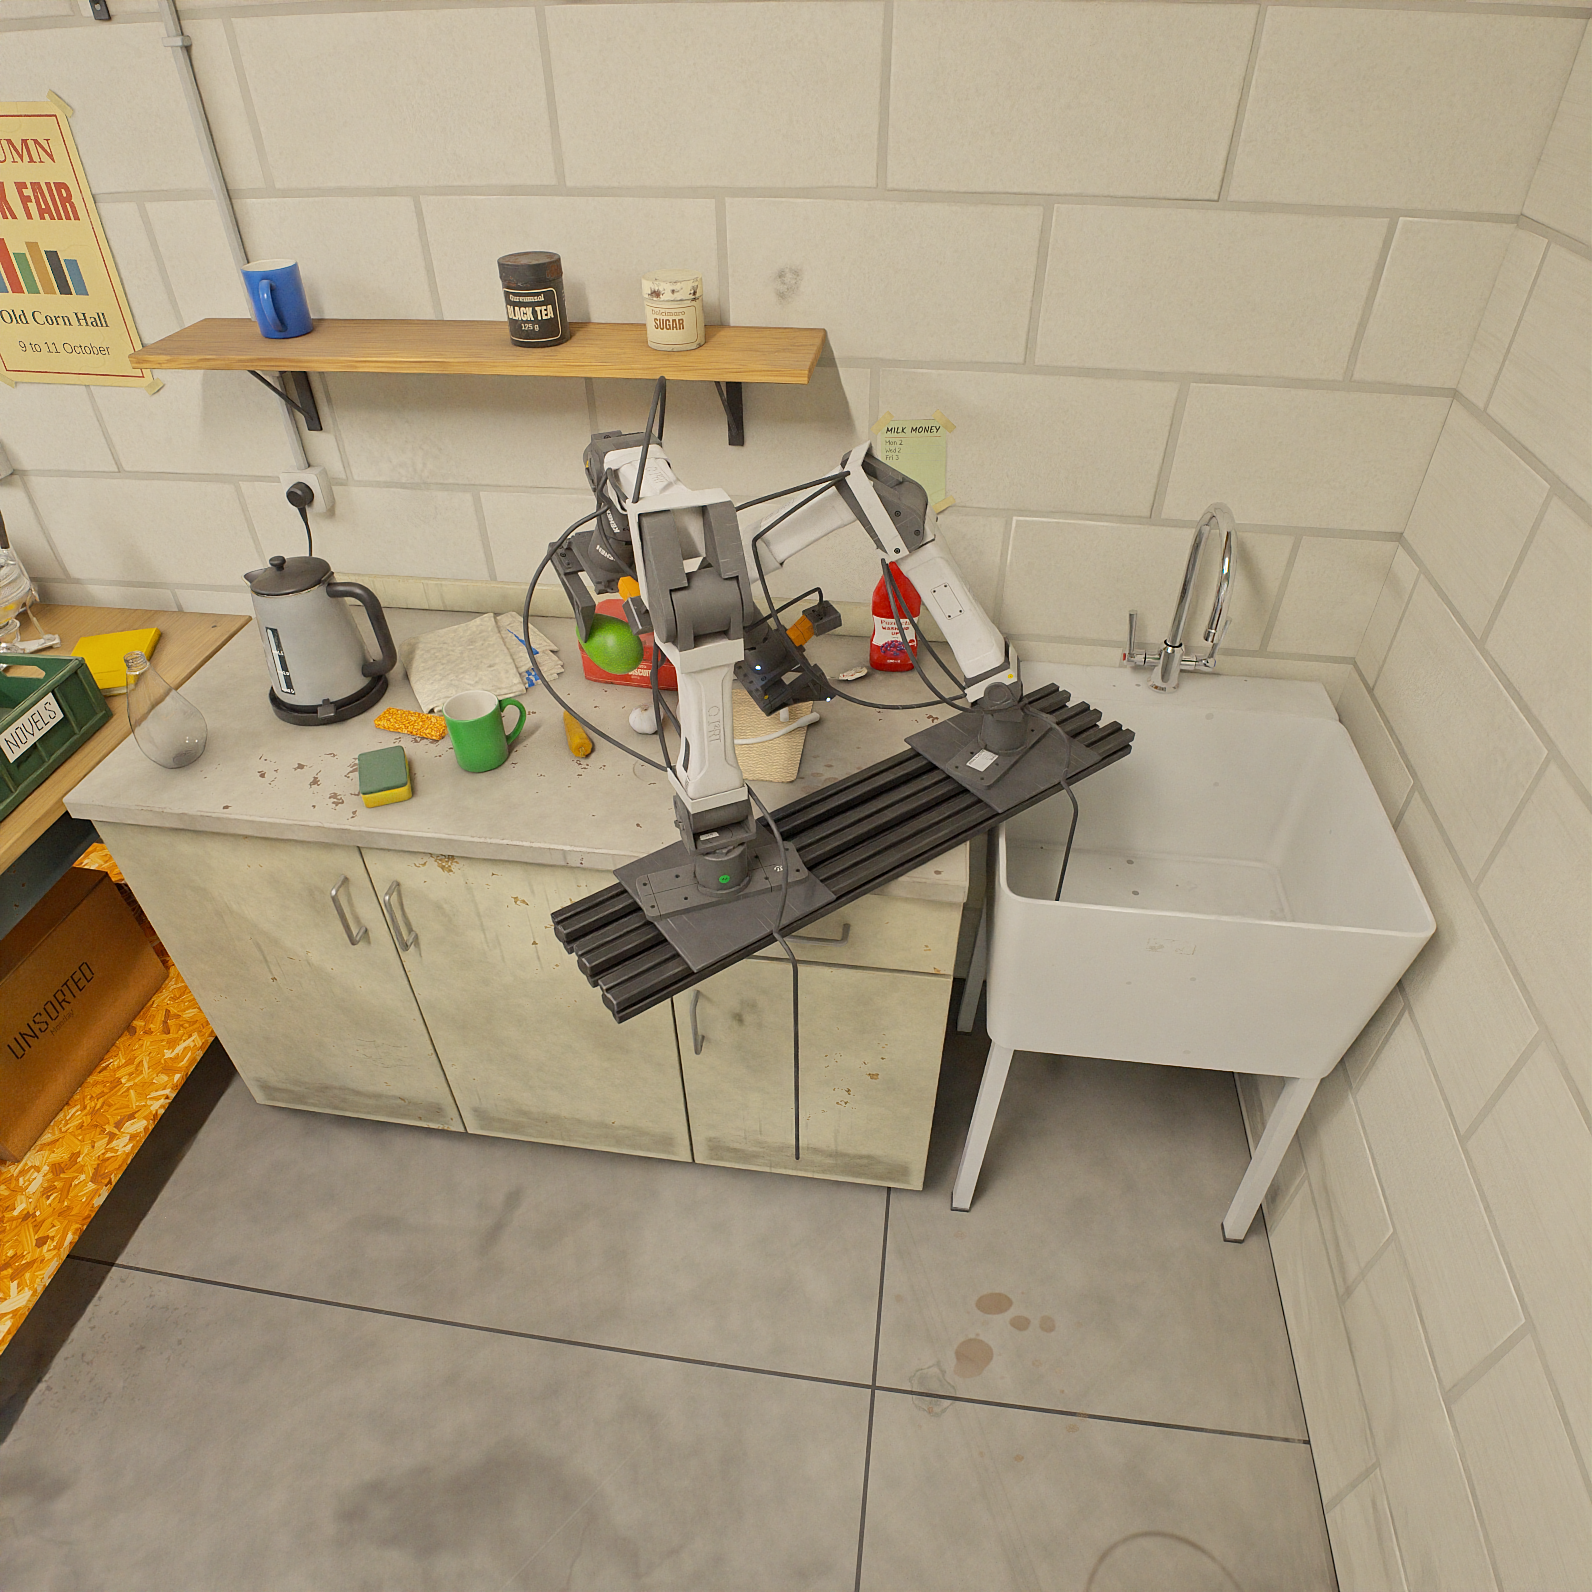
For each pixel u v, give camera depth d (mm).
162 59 1370
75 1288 1785
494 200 1435
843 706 1607
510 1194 1934
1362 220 1302
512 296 1381
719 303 1486
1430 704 1425
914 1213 1899
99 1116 1811
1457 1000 1292
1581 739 1085
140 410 1718
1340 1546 1439
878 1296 1780
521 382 1600
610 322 1523
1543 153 1216
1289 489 1538
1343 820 1575
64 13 1346
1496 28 1154
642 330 1483
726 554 973
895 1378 1673
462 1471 1567
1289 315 1387
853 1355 1703
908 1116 1683
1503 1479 1089
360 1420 1624
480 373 1393
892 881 1314
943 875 1312
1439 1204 1285
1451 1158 1268
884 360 1505
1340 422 1466
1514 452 1255
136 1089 1856
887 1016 1526
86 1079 1873
